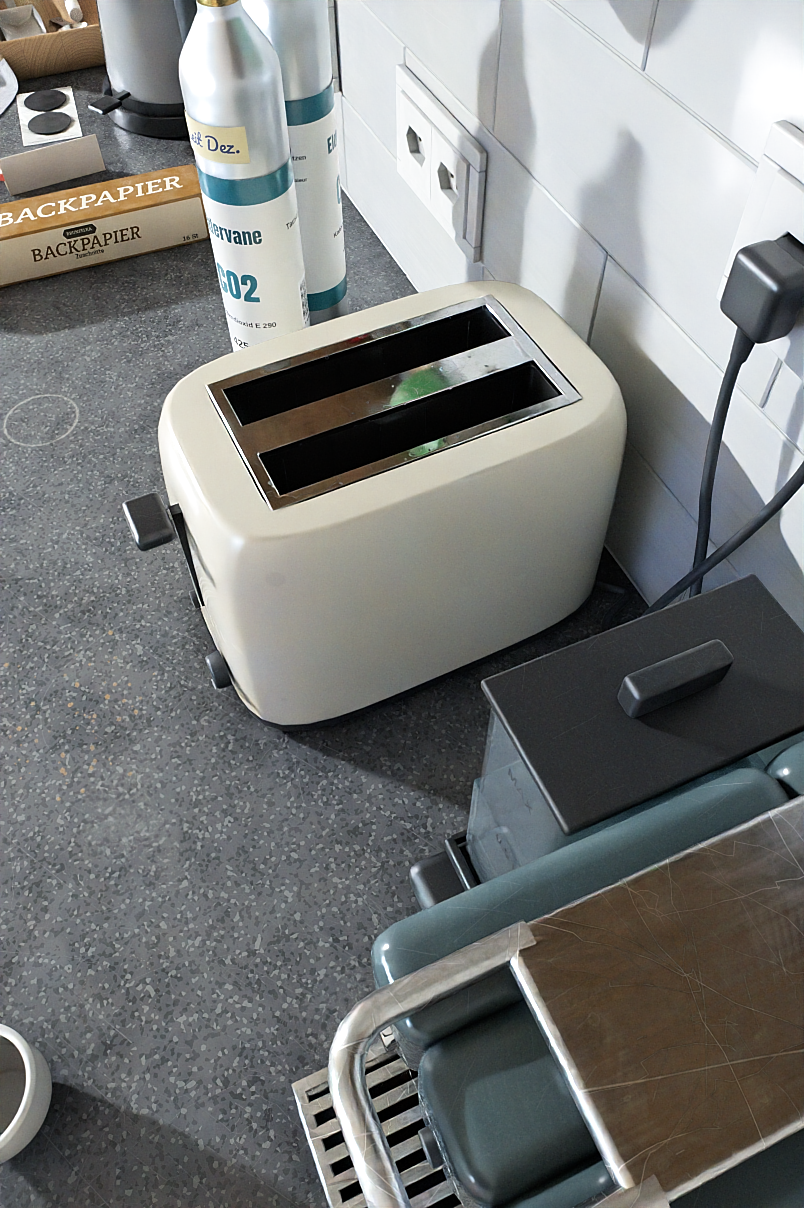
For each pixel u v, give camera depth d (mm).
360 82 812
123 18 948
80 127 1044
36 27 1162
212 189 564
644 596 648
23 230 840
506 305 541
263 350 521
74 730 595
